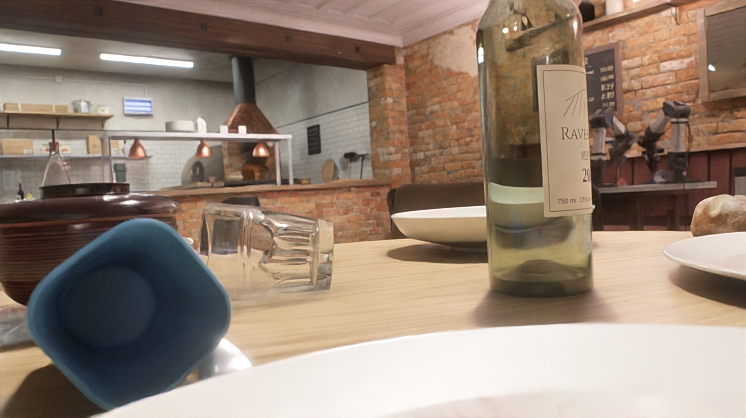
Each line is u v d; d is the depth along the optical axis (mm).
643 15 3937
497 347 198
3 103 6979
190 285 243
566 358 189
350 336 284
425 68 5898
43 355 280
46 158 7242
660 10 3835
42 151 7260
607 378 177
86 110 7357
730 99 3572
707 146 3563
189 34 4591
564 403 164
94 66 7434
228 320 218
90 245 194
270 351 265
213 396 161
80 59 7037
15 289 331
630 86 4106
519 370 185
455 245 605
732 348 179
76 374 192
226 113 8974
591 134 4400
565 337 201
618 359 185
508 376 182
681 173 2736
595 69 4279
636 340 193
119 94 7904
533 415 157
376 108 6168
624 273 420
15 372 252
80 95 7570
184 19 4564
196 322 242
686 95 3795
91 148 7389
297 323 321
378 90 6123
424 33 5845
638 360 183
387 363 189
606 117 2881
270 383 172
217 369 224
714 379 168
